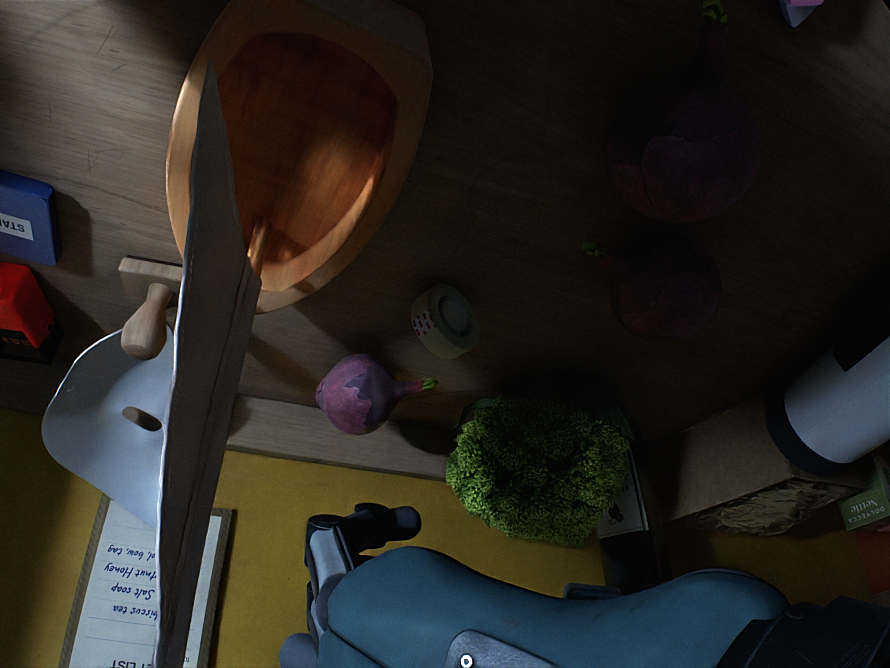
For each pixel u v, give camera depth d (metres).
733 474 0.524
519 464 0.418
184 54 0.241
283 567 0.484
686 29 0.224
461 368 0.491
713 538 0.706
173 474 0.176
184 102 0.212
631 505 0.518
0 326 0.375
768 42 0.224
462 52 0.240
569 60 0.241
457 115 0.269
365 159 0.266
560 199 0.315
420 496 0.577
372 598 0.120
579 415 0.423
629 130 0.229
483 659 0.097
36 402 0.457
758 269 0.363
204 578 0.444
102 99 0.259
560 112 0.266
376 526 0.199
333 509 0.532
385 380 0.440
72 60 0.240
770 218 0.320
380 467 0.557
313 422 0.555
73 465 0.424
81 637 0.382
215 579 0.448
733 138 0.207
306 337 0.450
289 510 0.515
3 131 0.272
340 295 0.399
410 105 0.214
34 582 0.396
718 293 0.300
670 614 0.087
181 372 0.173
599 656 0.087
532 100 0.260
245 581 0.464
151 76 0.250
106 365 0.427
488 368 0.490
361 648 0.117
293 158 0.266
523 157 0.290
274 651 0.441
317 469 0.549
